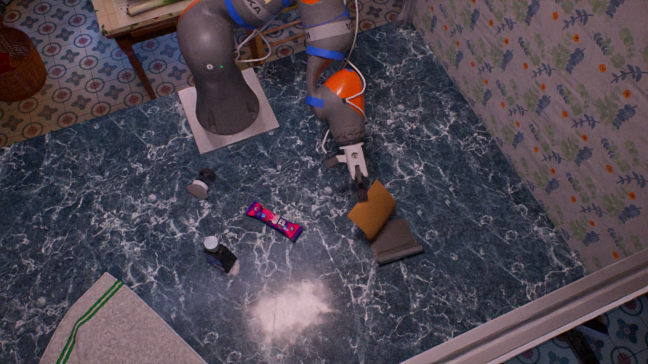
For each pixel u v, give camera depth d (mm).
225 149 1691
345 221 1564
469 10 1568
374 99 1792
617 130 1179
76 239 1535
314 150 1689
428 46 1911
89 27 3117
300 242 1531
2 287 1464
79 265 1495
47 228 1552
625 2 1037
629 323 2258
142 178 1637
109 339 1390
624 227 1275
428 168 1656
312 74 1300
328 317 1422
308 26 1258
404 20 1941
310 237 1538
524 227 1555
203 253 1513
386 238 1536
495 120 1655
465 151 1688
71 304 1440
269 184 1627
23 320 1419
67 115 2798
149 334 1396
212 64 1378
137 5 2168
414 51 1901
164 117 1753
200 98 1603
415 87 1818
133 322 1411
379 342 1390
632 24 1040
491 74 1581
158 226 1556
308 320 1418
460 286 1466
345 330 1405
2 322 1416
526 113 1483
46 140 1706
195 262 1500
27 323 1415
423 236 1540
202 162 1666
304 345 1385
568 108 1307
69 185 1624
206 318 1421
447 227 1555
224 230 1549
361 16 3168
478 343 559
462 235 1542
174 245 1526
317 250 1518
